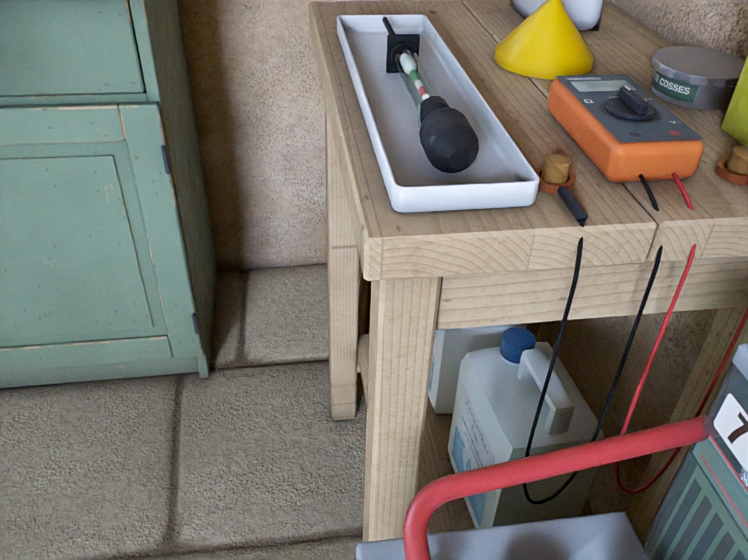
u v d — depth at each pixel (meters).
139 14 0.970
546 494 0.842
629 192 0.527
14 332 1.264
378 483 0.678
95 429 1.320
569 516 0.892
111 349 1.321
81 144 1.062
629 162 0.512
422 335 0.559
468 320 0.572
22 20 0.948
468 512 0.968
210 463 1.262
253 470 1.253
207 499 1.200
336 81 0.686
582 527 0.486
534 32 0.711
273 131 1.565
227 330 1.562
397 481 0.681
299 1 1.390
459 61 0.745
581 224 0.478
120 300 1.255
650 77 0.724
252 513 1.181
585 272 0.558
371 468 0.670
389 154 0.551
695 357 0.845
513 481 0.437
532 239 0.475
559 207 0.498
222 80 1.460
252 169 1.611
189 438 1.308
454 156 0.496
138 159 1.084
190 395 1.398
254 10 1.381
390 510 0.711
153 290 1.257
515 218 0.484
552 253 0.486
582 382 1.201
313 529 1.163
